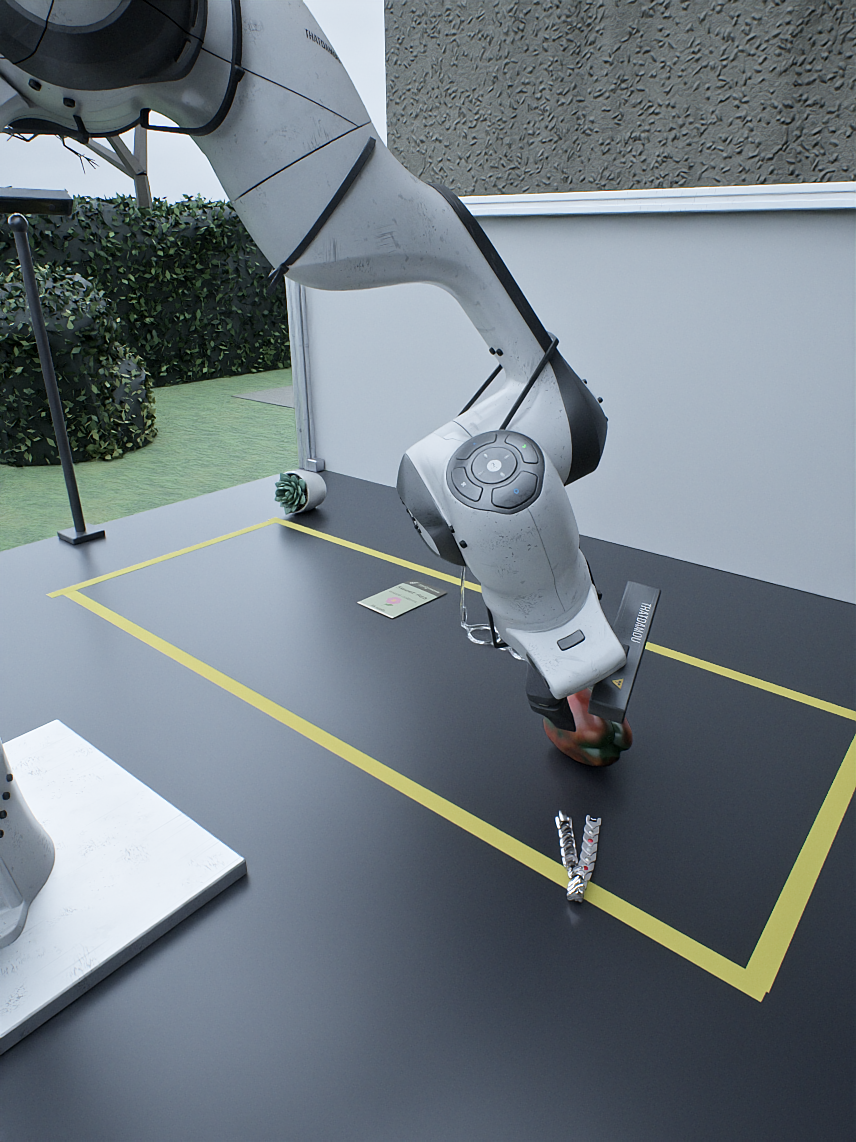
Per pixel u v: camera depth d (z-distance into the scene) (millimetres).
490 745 804
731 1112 466
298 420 1734
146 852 639
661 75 1194
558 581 555
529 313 566
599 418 601
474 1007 529
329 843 672
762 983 546
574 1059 495
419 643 1008
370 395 1607
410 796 729
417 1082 481
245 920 596
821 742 812
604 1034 511
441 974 552
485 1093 475
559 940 580
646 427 1241
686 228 1104
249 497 1581
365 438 1658
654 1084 481
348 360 1615
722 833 686
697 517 1235
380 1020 520
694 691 903
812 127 1092
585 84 1271
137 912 582
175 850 641
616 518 1330
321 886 627
